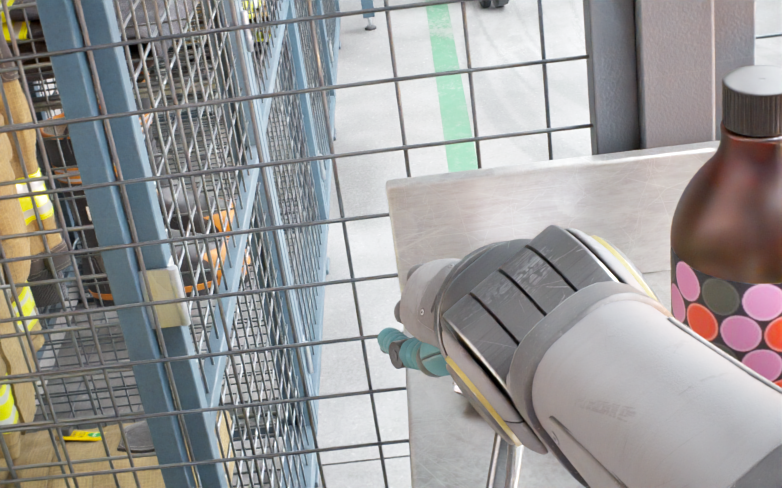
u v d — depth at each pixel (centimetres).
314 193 258.0
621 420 31.5
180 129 84.4
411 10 425.9
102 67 100.8
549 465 69.4
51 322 246.3
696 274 58.8
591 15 79.7
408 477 209.5
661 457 29.2
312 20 80.7
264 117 188.5
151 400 114.9
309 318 236.6
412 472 70.5
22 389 157.2
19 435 156.6
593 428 32.7
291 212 214.1
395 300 260.3
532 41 385.1
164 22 173.0
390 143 330.5
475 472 69.7
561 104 339.4
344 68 384.3
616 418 31.8
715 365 31.4
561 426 34.8
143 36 179.4
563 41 381.9
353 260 277.4
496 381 41.4
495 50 382.0
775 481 25.3
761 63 348.4
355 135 337.9
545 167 82.1
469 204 83.1
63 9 96.8
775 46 358.4
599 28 80.1
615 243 84.7
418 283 58.2
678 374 31.4
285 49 250.0
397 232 83.9
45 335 241.6
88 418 116.9
